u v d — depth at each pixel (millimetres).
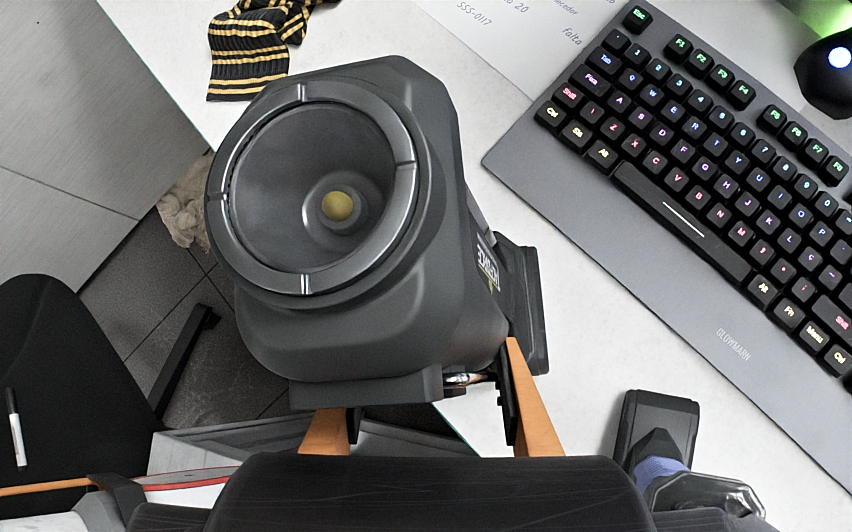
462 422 419
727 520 78
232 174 92
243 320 94
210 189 91
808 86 402
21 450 819
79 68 940
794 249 369
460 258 95
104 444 819
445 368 114
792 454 369
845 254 360
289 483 59
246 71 504
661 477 264
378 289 87
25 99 897
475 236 153
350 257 84
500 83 461
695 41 417
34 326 881
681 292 398
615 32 418
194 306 1254
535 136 437
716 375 390
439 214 92
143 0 558
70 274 1310
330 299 85
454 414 421
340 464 64
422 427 1196
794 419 367
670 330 402
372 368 93
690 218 389
